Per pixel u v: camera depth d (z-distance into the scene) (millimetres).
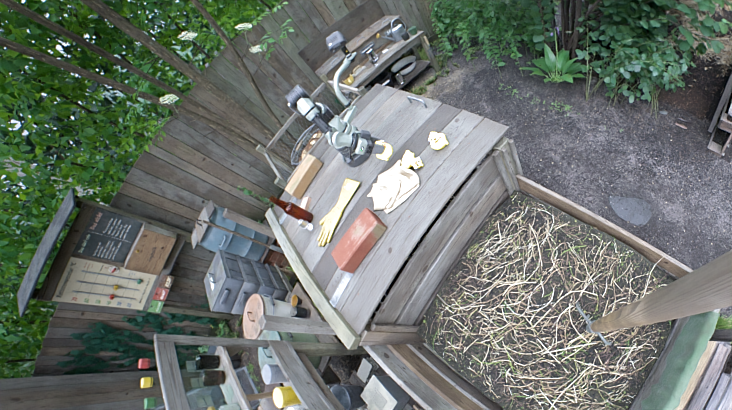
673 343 955
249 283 1031
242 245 1241
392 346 909
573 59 2151
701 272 163
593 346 923
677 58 1749
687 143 2063
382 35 1830
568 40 2365
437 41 2774
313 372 835
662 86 1887
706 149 2043
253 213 1740
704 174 1957
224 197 1358
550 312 951
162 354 253
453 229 1009
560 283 988
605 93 2276
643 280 1047
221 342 476
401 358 889
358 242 743
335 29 1543
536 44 2120
